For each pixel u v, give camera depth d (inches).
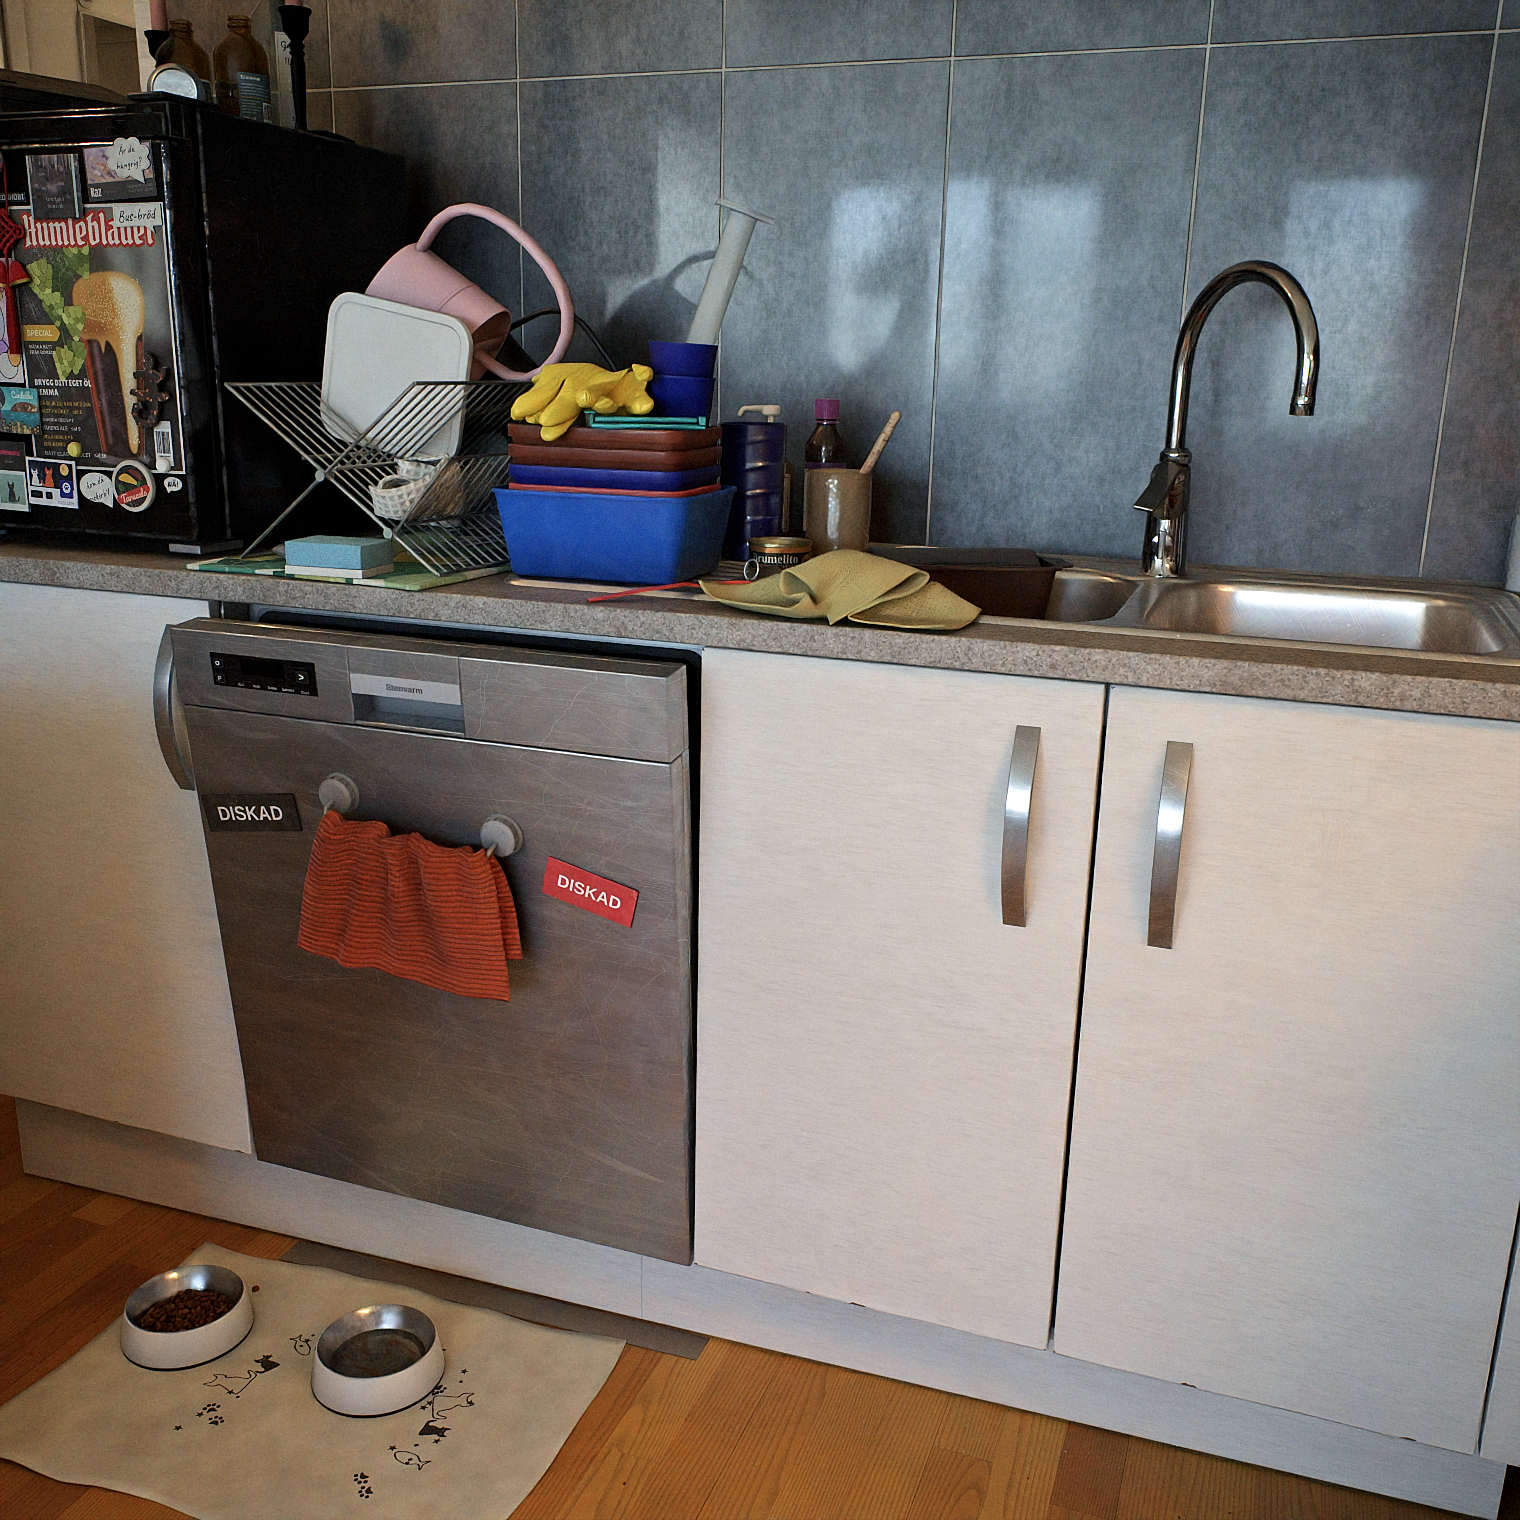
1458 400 66.68
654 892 58.57
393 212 78.25
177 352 64.98
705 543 63.26
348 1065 68.05
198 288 65.38
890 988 57.88
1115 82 68.51
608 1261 70.26
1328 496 69.56
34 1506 58.54
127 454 67.28
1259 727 50.50
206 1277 70.92
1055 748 53.21
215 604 65.67
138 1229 77.06
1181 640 52.80
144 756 68.67
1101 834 53.37
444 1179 68.37
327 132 75.23
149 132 62.75
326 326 74.06
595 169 78.41
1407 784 49.25
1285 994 52.41
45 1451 61.14
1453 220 65.04
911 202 73.05
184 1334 66.22
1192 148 68.03
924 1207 59.72
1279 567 71.09
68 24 133.21
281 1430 62.81
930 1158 59.08
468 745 59.35
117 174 63.74
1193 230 68.85
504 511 62.13
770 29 73.46
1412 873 49.88
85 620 67.94
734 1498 59.72
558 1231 66.91
